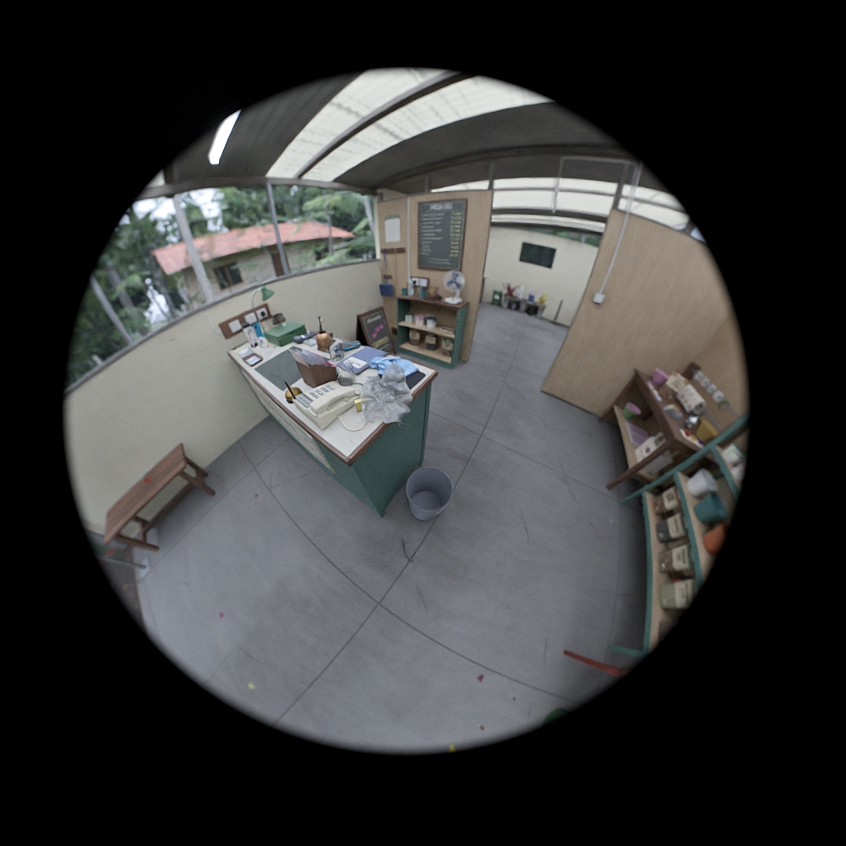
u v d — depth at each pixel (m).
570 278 3.612
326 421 0.636
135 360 0.667
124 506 0.601
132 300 4.362
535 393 2.147
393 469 1.002
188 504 1.103
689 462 0.556
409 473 1.325
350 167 1.092
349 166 1.077
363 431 0.638
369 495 0.856
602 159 0.484
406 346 2.739
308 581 0.886
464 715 0.345
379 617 0.769
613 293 1.079
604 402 1.677
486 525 1.151
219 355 1.250
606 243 0.878
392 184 1.611
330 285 1.904
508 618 0.712
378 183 1.527
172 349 0.889
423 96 0.348
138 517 0.751
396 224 1.822
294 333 1.197
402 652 0.625
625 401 1.489
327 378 0.802
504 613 0.738
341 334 2.391
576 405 1.945
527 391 2.173
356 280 2.162
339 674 0.513
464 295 2.030
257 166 0.674
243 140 0.395
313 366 0.713
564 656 0.472
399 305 2.335
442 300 2.050
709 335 0.592
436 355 2.540
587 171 0.747
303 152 0.713
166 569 0.679
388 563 1.003
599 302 1.194
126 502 0.626
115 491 0.622
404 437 0.944
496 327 3.723
